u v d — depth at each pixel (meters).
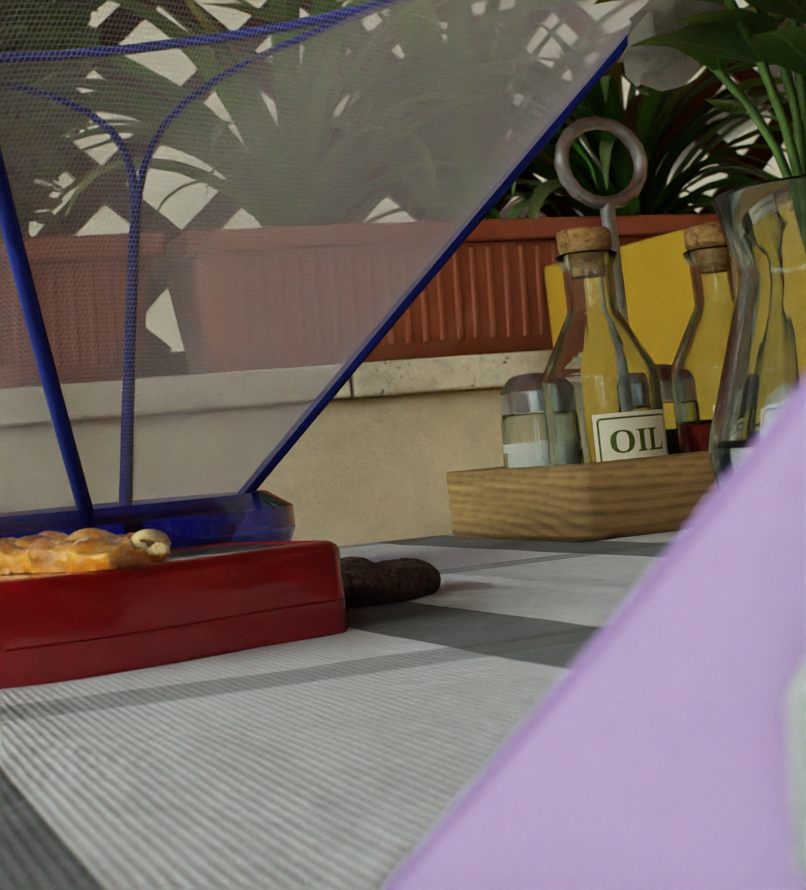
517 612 0.456
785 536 0.109
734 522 0.112
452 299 1.590
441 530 1.533
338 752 0.261
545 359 1.560
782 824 0.110
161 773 0.255
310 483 1.486
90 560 0.397
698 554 0.113
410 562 0.534
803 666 0.103
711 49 0.434
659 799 0.116
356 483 1.503
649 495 0.745
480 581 0.573
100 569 0.397
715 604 0.113
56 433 0.575
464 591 0.538
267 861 0.192
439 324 1.587
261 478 0.664
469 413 1.549
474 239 1.583
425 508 1.528
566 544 0.730
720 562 0.112
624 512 0.740
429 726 0.278
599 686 0.119
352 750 0.261
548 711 0.124
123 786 0.246
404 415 1.524
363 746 0.264
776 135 1.992
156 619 0.404
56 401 0.562
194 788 0.241
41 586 0.386
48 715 0.330
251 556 0.428
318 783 0.237
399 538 1.516
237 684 0.357
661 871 0.116
